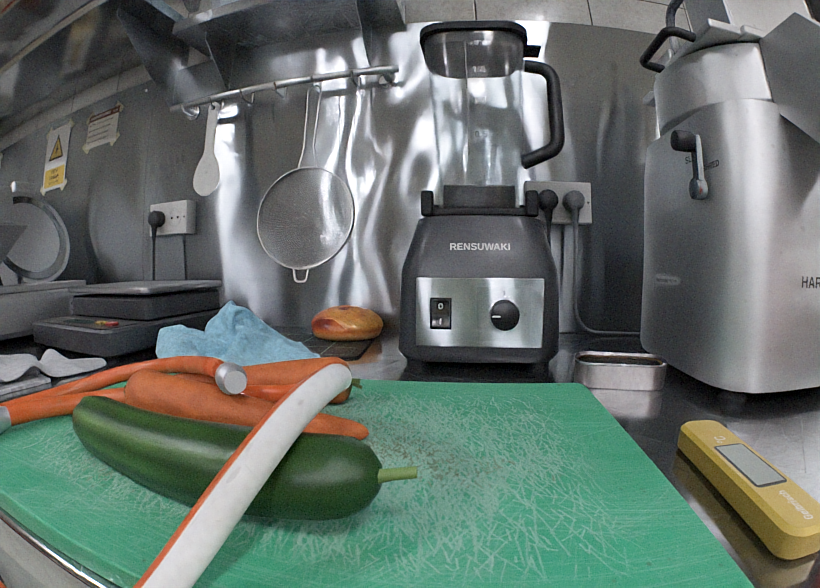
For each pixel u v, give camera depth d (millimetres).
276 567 126
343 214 778
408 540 149
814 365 261
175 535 103
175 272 850
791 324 265
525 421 280
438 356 483
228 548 133
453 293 472
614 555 126
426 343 481
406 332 494
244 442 134
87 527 121
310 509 142
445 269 477
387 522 163
